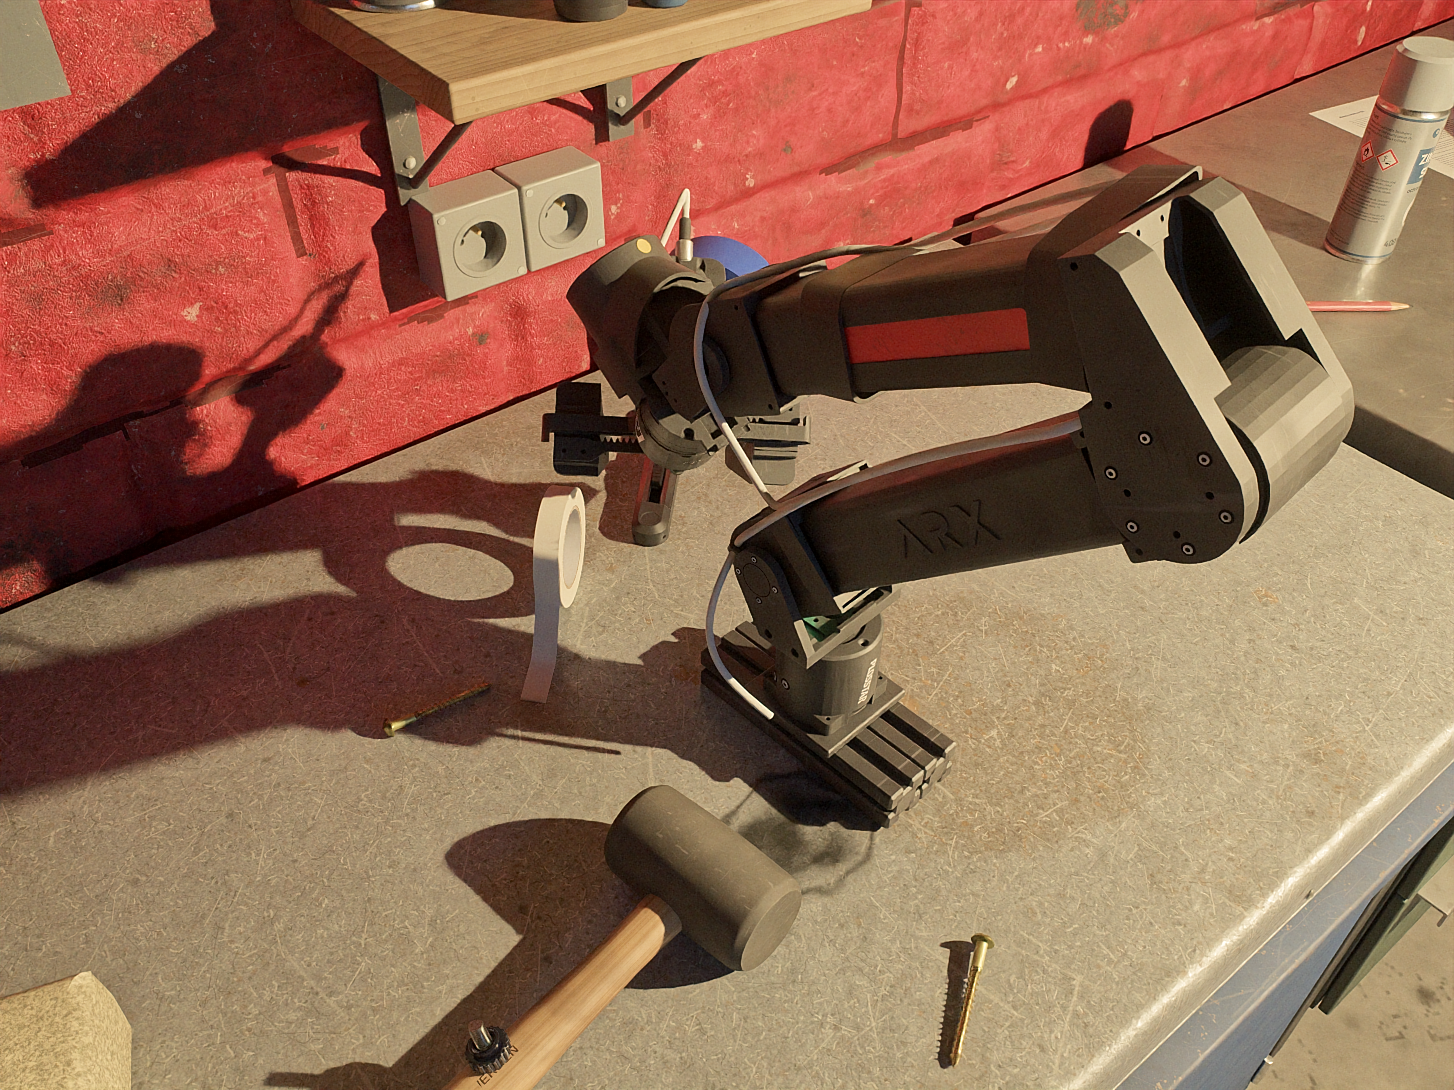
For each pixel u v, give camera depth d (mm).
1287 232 1244
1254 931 657
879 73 1109
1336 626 822
